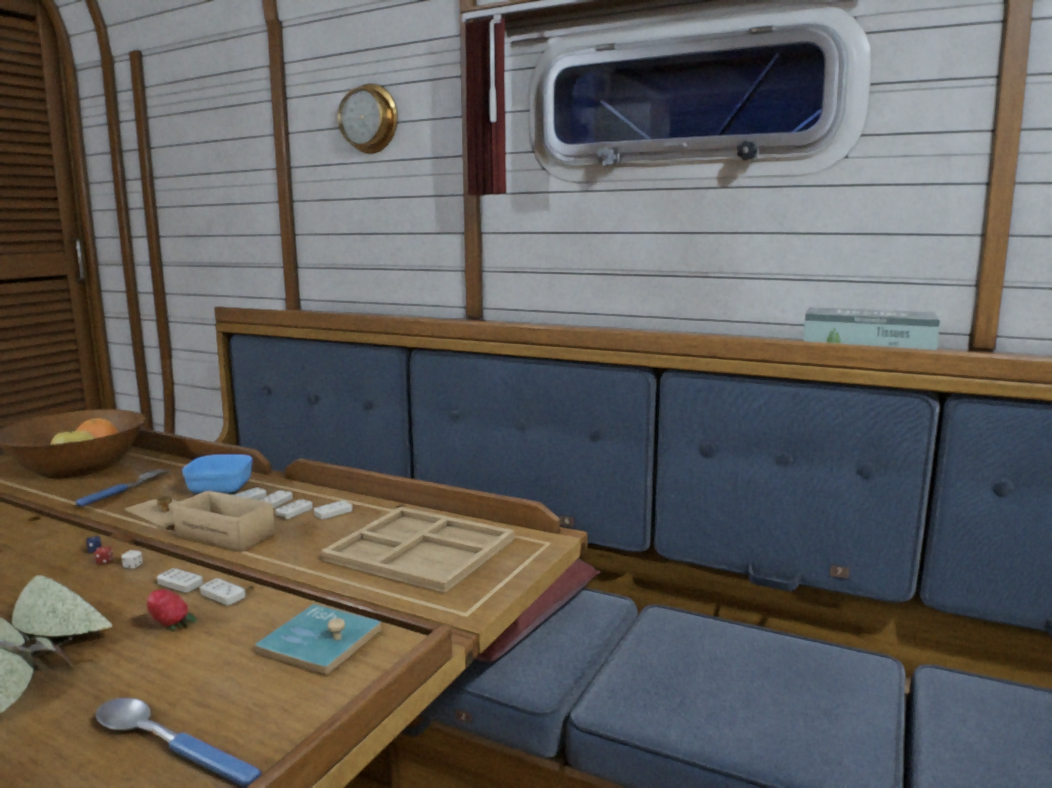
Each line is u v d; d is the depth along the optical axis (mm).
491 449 1554
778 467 1292
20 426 1333
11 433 1306
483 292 1845
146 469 1313
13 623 768
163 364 2458
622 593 1558
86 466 1256
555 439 1482
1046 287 1296
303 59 1960
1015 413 1098
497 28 1566
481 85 1604
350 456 1747
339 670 710
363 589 872
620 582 1555
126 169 2382
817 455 1252
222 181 2188
